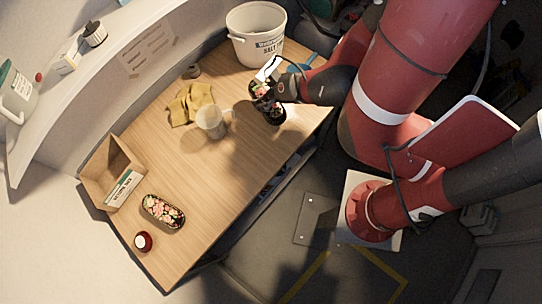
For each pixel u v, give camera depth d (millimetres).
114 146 658
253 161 689
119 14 354
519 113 1041
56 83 294
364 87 281
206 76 803
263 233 1461
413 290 1282
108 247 535
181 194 653
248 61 777
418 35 168
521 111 1018
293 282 1346
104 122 647
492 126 179
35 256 234
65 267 304
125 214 625
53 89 289
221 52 846
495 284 879
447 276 1292
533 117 132
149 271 566
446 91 1889
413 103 249
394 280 1322
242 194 654
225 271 1282
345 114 367
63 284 261
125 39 326
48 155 478
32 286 174
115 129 685
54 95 283
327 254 1407
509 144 169
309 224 1468
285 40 867
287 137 715
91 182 612
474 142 218
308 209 1502
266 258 1403
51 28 288
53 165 514
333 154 1650
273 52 748
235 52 844
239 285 1235
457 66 2039
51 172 495
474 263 1264
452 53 161
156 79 745
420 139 281
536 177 129
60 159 535
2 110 174
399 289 1293
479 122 187
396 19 179
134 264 589
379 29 212
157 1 357
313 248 1425
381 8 322
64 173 577
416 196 386
